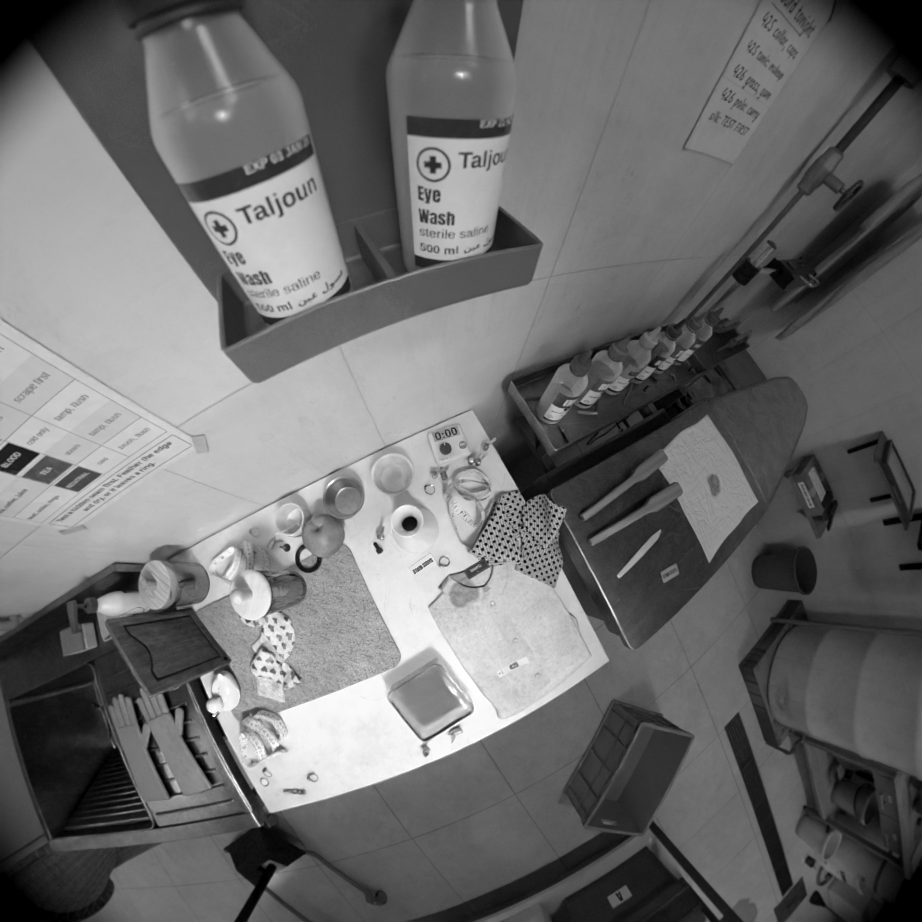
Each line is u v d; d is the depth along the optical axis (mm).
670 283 487
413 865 867
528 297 374
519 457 1445
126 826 266
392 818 961
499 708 440
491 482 573
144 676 263
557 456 1576
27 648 339
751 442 634
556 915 653
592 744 1122
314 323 152
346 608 501
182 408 242
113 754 457
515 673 476
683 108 146
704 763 1068
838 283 647
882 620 765
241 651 455
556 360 614
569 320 478
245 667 446
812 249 589
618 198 249
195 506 405
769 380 724
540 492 685
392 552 543
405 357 381
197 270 143
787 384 732
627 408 571
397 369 397
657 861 676
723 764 1056
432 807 997
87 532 273
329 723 434
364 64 83
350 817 943
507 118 95
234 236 96
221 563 506
